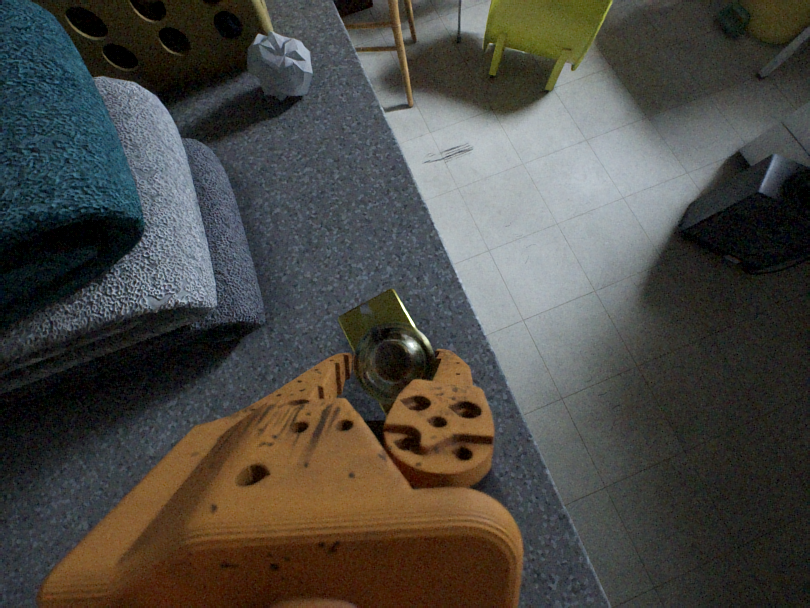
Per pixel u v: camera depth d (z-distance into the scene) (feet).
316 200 0.754
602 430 3.339
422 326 0.673
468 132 4.274
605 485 3.215
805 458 3.208
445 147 4.230
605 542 3.097
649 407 3.376
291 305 0.694
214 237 0.598
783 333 3.509
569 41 3.644
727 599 2.952
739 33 4.401
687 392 3.398
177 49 0.870
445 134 4.279
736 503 3.136
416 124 4.333
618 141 4.162
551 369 3.504
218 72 0.850
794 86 4.276
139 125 0.501
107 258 0.389
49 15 0.425
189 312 0.498
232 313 0.565
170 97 0.843
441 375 0.336
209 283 0.488
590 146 4.159
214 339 0.649
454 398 0.202
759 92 4.271
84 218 0.327
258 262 0.721
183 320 0.511
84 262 0.386
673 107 4.259
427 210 0.738
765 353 3.466
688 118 4.210
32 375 0.499
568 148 4.163
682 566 3.027
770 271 3.424
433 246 0.715
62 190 0.316
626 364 3.489
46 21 0.411
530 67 4.498
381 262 0.711
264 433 0.168
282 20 0.895
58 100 0.359
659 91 4.328
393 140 0.786
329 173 0.770
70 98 0.368
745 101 4.244
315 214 0.745
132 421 0.647
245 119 0.817
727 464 3.221
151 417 0.647
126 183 0.365
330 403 0.202
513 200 4.010
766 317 3.557
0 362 0.394
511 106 4.350
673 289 3.670
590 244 3.835
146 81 0.812
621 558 3.061
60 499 0.616
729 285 3.658
